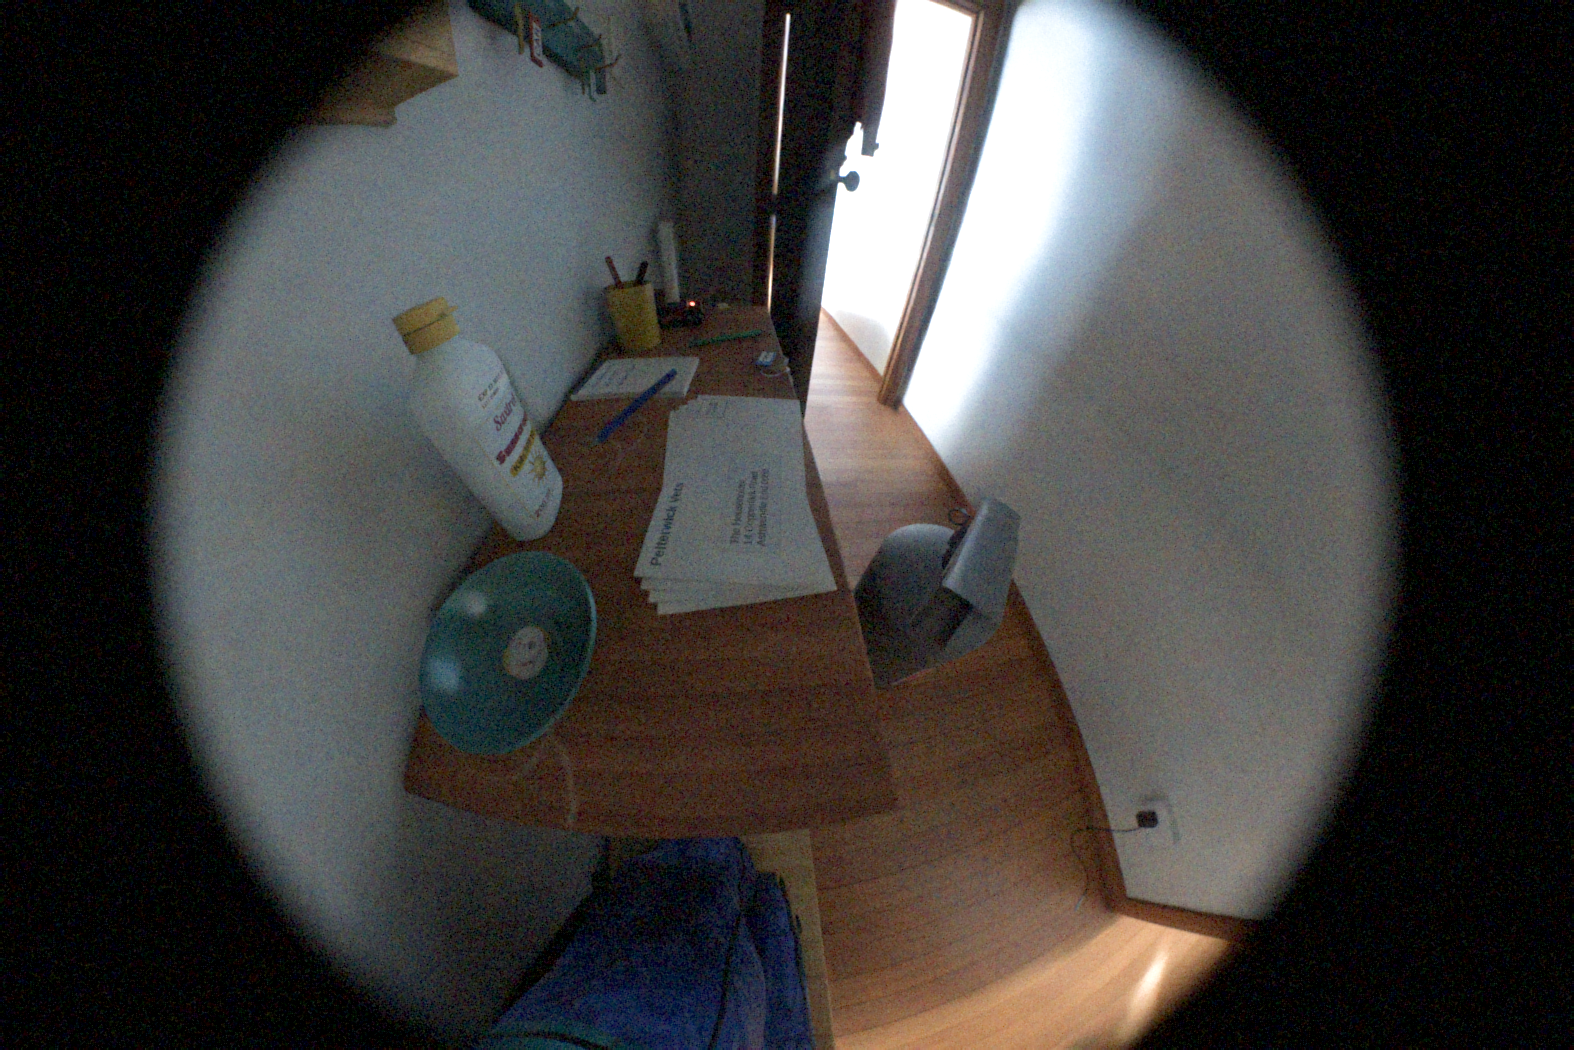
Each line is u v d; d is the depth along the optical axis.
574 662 0.141
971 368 1.144
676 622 0.174
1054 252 0.636
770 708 0.148
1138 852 0.359
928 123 0.922
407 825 0.088
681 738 0.135
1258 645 0.252
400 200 0.082
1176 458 0.443
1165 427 0.460
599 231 0.367
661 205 0.681
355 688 0.088
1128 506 0.578
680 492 0.230
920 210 1.222
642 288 0.355
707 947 0.106
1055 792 0.600
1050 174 0.531
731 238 1.076
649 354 0.411
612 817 0.108
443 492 0.169
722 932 0.123
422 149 0.077
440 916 0.074
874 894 0.486
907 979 0.339
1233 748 0.248
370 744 0.086
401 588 0.130
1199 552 0.398
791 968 0.126
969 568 0.215
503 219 0.177
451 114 0.081
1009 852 0.516
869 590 0.404
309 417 0.071
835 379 2.019
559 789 0.111
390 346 0.112
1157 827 0.331
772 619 0.179
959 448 1.290
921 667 0.390
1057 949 0.312
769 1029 0.090
